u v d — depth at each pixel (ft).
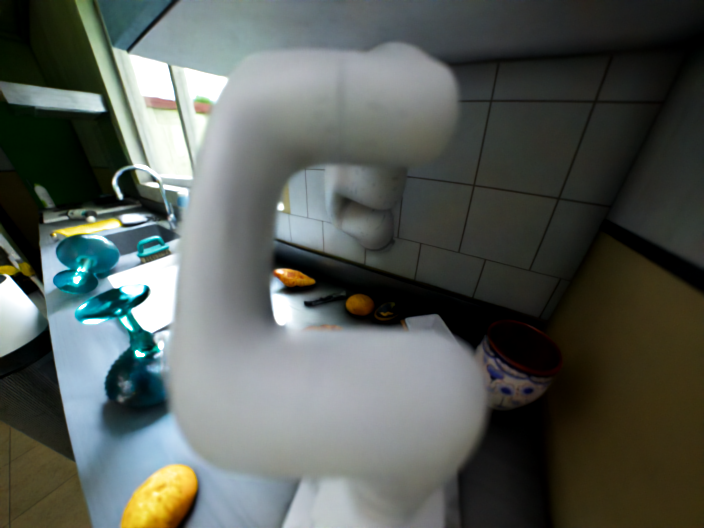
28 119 6.450
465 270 1.571
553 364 0.894
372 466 0.271
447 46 0.914
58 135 7.161
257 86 0.367
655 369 0.549
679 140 0.659
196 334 0.281
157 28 0.760
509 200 1.244
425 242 1.654
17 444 2.686
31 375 1.784
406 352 0.336
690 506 0.369
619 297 0.784
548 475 0.830
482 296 1.575
